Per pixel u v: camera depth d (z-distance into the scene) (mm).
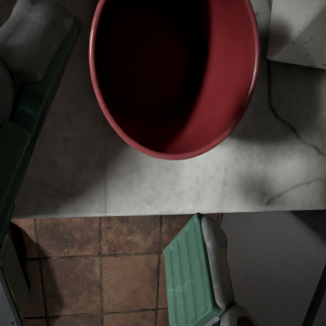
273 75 246
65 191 242
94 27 122
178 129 189
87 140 233
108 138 236
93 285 1292
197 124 180
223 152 259
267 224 980
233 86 163
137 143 143
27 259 1194
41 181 235
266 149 267
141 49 215
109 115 136
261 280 980
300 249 817
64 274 1247
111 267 1281
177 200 265
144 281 1338
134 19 208
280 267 893
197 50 221
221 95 174
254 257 1034
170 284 100
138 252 1286
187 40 220
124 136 140
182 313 90
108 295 1323
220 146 257
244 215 1125
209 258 91
